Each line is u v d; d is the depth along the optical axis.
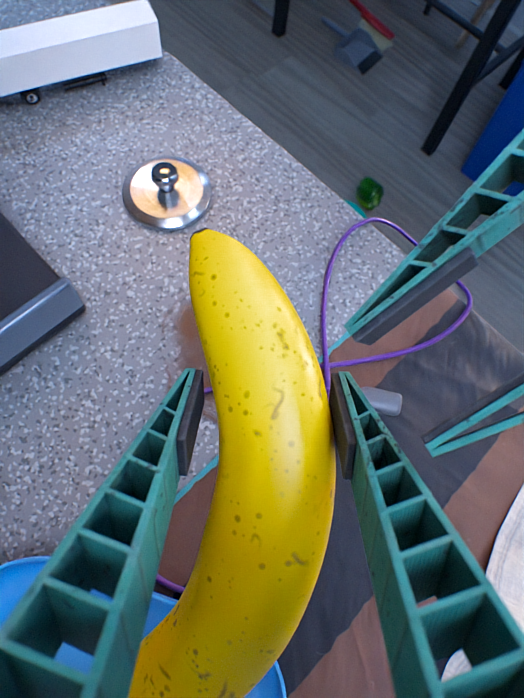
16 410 0.285
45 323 0.279
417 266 0.101
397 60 1.737
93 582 0.081
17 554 0.258
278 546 0.109
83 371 0.298
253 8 1.761
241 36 1.700
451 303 0.336
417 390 0.314
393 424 0.305
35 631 0.066
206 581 0.116
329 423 0.118
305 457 0.110
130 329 0.310
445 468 0.297
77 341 0.304
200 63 1.633
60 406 0.289
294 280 0.335
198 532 0.271
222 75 1.622
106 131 0.365
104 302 0.315
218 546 0.115
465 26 1.458
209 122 0.378
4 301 0.294
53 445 0.280
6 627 0.060
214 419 0.295
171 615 0.130
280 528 0.109
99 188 0.346
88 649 0.071
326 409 0.118
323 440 0.114
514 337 1.375
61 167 0.349
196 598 0.118
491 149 1.427
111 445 0.284
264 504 0.109
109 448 0.283
